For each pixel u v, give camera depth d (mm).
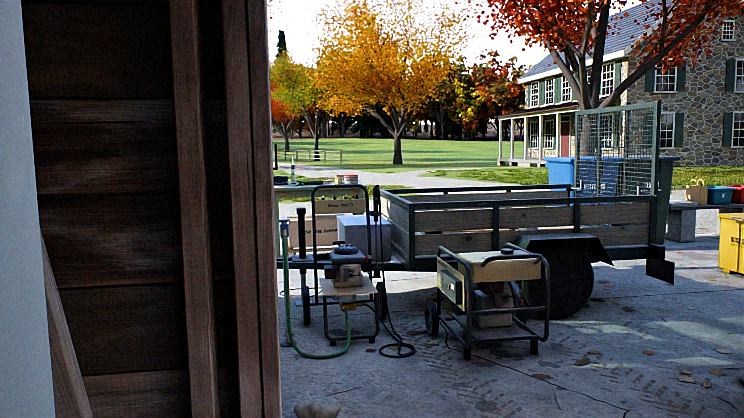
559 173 6219
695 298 4249
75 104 1174
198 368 1173
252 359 1190
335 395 2711
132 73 1184
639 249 4011
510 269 3036
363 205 3899
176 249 1238
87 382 1237
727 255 4984
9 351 155
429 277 5064
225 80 1122
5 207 155
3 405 151
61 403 922
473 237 3820
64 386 920
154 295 1240
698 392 2673
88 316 1222
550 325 3685
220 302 1262
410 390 2751
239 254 1162
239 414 1298
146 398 1262
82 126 1181
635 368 2968
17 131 164
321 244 5805
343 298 3596
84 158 1188
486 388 2758
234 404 1293
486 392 2714
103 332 1231
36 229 174
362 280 3545
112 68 1176
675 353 3166
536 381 2829
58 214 1192
